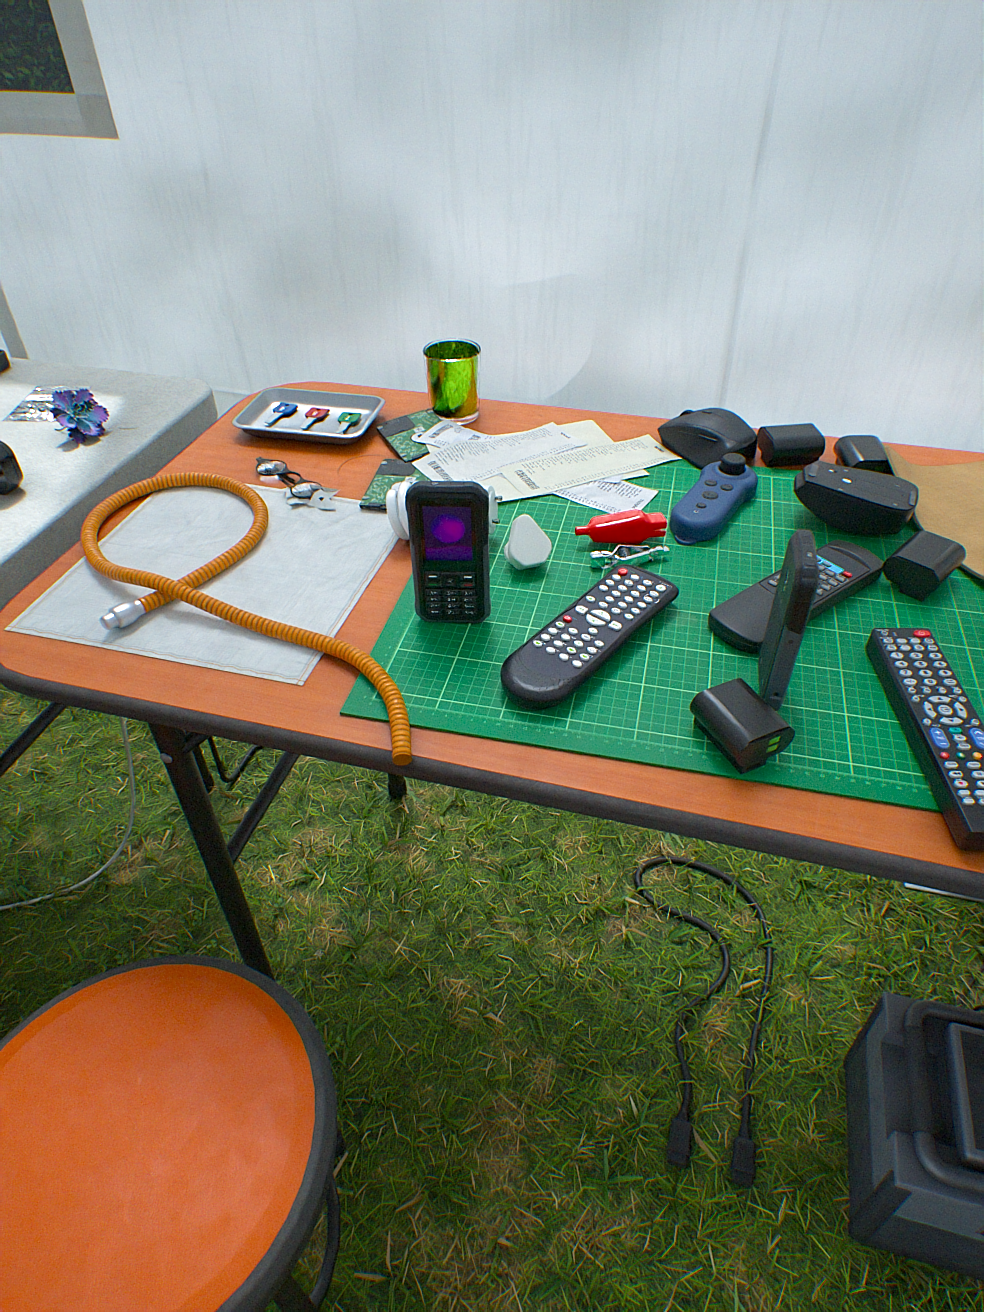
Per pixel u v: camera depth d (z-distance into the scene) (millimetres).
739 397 1002
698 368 994
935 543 741
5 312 1214
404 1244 1017
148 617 735
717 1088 1145
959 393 934
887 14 750
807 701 643
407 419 992
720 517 803
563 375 1045
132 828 1486
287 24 885
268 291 1082
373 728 632
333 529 836
